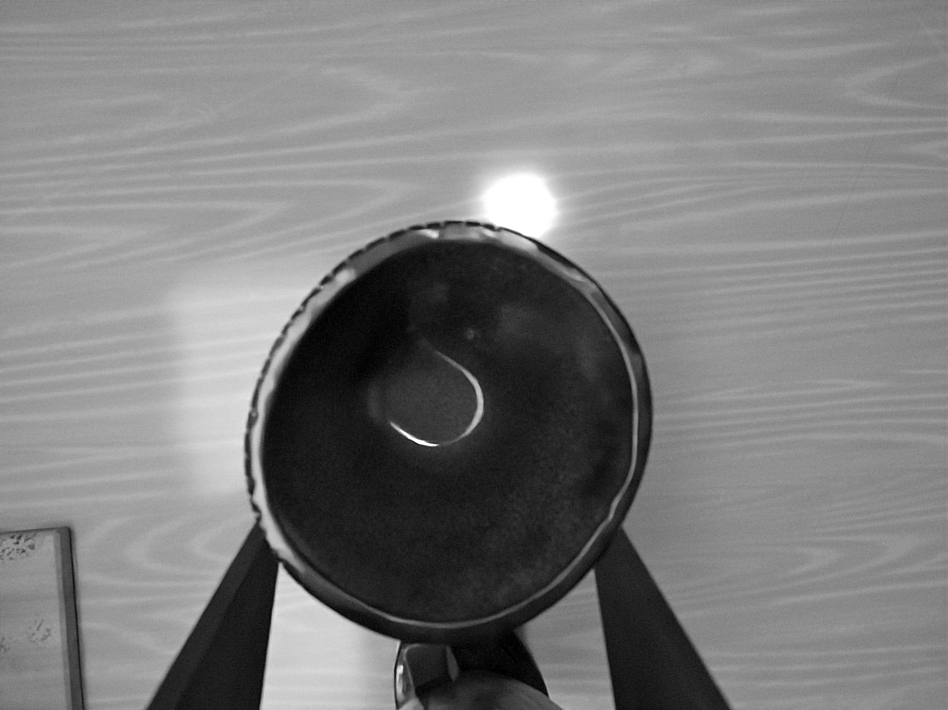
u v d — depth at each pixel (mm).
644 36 273
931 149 277
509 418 204
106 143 260
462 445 211
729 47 275
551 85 270
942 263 275
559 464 166
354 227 263
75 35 261
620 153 270
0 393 253
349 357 191
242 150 262
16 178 257
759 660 264
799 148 274
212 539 255
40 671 240
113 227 258
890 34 279
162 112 261
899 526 269
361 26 267
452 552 162
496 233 133
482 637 129
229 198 261
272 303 260
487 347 204
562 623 260
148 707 90
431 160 266
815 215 273
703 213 271
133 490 254
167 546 254
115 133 260
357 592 131
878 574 268
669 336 268
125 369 256
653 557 263
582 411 161
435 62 268
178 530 254
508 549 155
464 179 266
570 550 135
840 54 277
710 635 263
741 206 272
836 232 273
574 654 260
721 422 267
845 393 270
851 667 265
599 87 271
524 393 196
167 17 263
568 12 272
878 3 279
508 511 172
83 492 253
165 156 261
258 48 264
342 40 266
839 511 268
